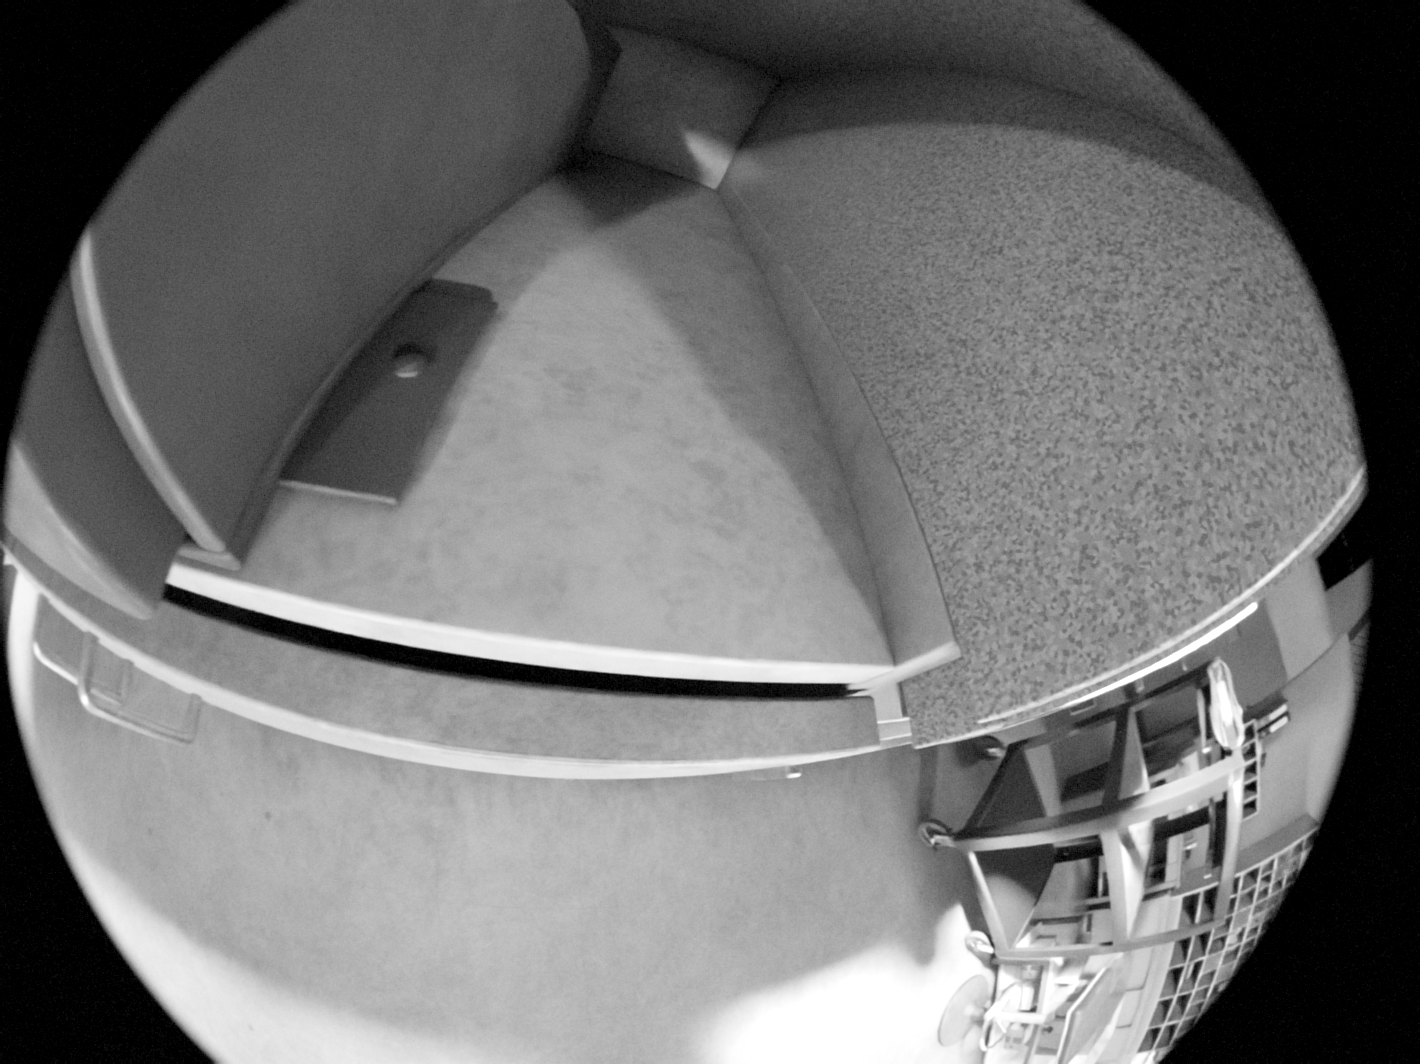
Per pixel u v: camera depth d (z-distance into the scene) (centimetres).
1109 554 5.3
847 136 13.8
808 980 71.8
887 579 11.2
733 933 75.0
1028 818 103.2
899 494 11.1
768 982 69.4
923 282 10.3
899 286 11.4
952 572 9.1
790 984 70.2
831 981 72.8
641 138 30.6
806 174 17.8
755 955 73.0
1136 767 69.0
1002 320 7.7
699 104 27.0
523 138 11.7
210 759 44.1
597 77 15.7
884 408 12.0
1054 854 100.2
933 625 9.4
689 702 9.7
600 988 58.4
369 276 6.7
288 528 5.8
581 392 10.5
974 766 129.8
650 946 67.8
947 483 9.5
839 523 12.1
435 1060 31.8
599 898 70.5
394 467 7.0
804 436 13.7
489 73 5.5
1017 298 7.1
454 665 39.1
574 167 24.3
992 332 8.1
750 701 10.4
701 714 9.7
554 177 21.0
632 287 14.7
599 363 11.4
